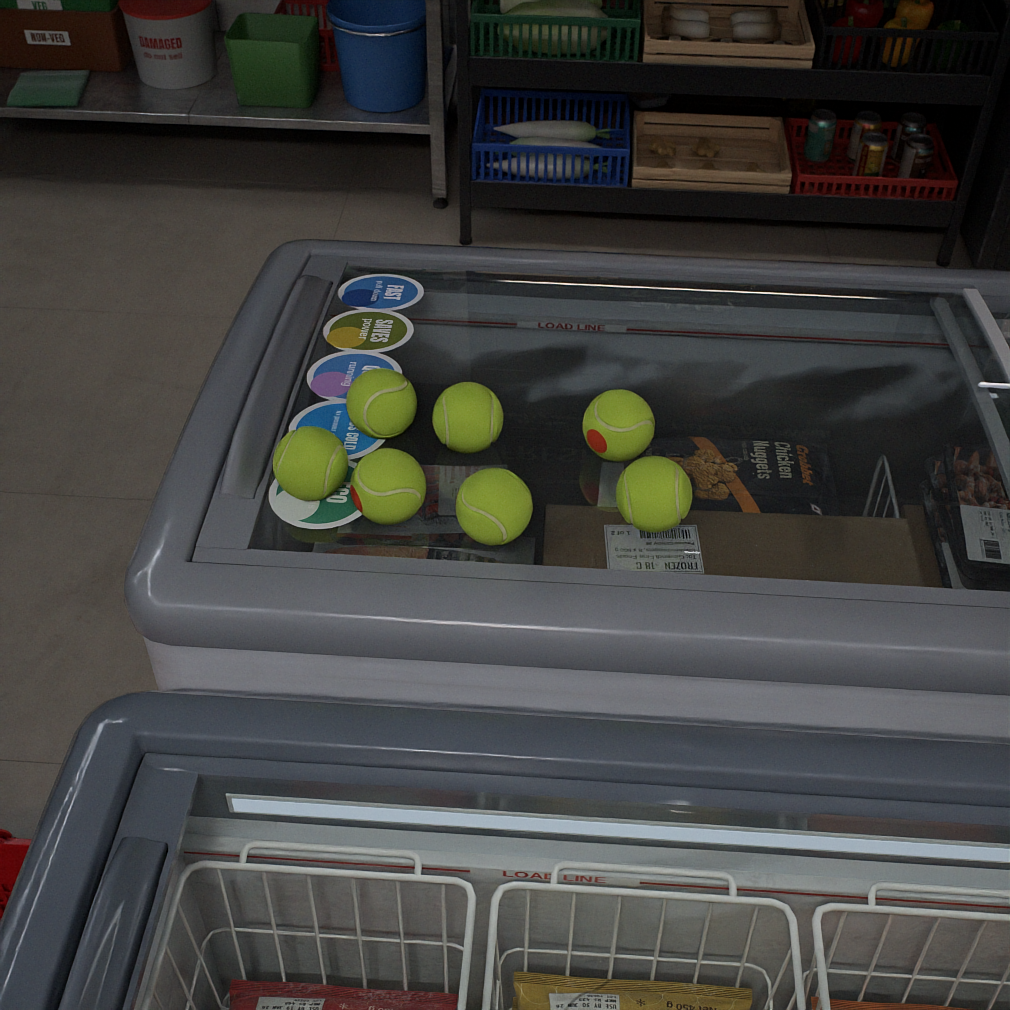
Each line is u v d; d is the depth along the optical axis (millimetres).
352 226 3137
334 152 3410
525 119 3160
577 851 999
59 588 2246
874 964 1033
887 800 943
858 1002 1069
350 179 3305
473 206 3211
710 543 1416
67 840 888
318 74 3150
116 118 3095
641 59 2803
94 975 815
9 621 2189
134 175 3310
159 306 2880
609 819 966
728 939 1080
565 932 1091
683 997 1050
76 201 3213
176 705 979
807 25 2783
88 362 2725
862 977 1109
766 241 3102
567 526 1434
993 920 977
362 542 1514
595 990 1067
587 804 945
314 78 3111
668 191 2944
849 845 965
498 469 1090
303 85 3058
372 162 3372
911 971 1096
